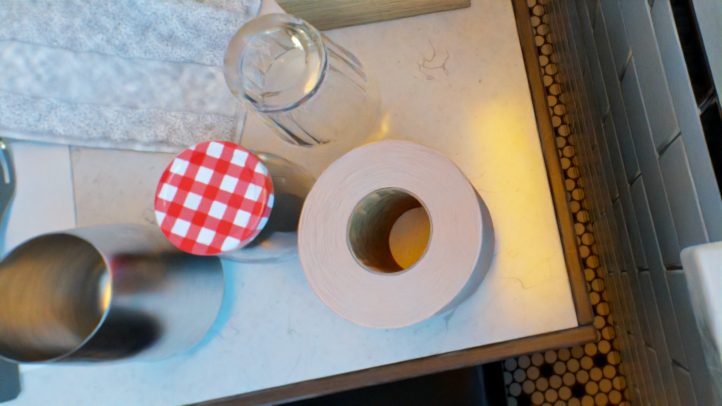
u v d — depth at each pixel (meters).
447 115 0.488
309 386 0.454
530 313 0.454
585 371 1.146
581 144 0.970
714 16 0.284
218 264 0.453
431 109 0.490
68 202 0.491
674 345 0.539
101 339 0.359
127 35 0.488
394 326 0.361
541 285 0.457
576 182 1.206
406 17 0.507
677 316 0.501
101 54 0.490
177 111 0.499
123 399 0.461
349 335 0.459
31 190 0.495
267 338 0.463
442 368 0.451
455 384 0.725
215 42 0.494
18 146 0.504
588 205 1.055
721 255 0.254
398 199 0.420
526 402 1.142
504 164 0.477
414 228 0.472
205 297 0.433
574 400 1.138
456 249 0.367
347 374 0.455
